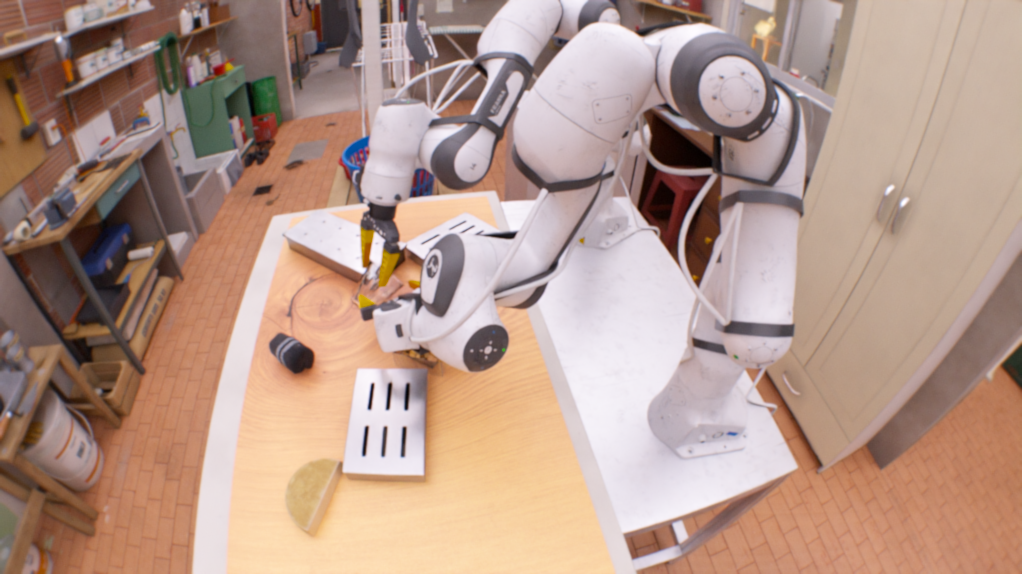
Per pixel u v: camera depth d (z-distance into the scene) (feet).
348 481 2.046
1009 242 1.866
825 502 4.050
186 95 8.316
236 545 1.642
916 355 2.926
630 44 1.201
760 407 2.621
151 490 3.766
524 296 2.030
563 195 1.642
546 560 1.786
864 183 3.475
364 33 3.532
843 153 3.698
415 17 4.852
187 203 7.480
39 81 3.390
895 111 2.814
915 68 2.402
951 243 2.436
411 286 2.729
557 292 3.467
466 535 1.877
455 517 1.949
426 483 2.084
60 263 4.384
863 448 4.569
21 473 2.789
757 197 1.395
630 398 2.713
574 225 1.846
